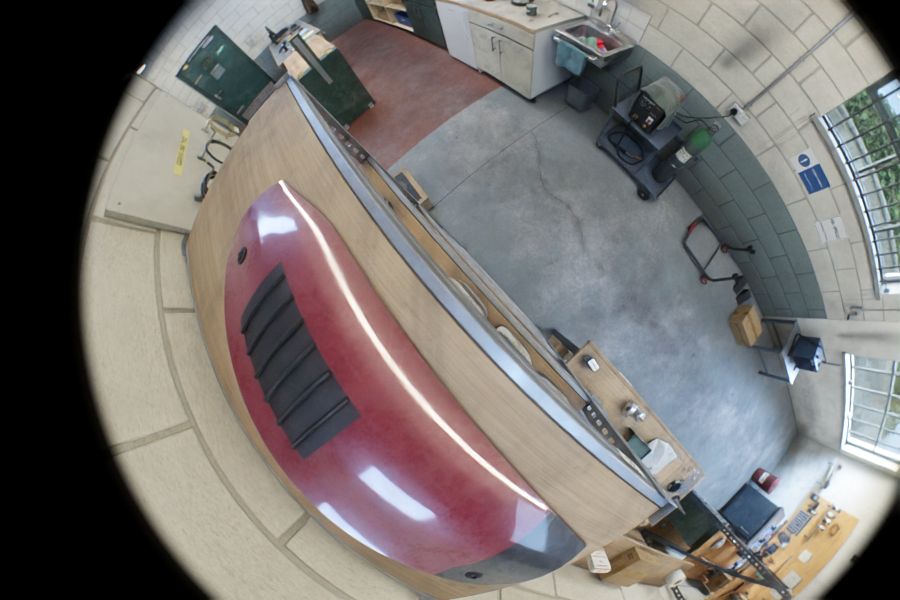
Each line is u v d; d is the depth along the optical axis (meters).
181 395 0.104
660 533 1.011
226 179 0.200
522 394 0.189
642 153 1.849
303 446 0.122
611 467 0.184
